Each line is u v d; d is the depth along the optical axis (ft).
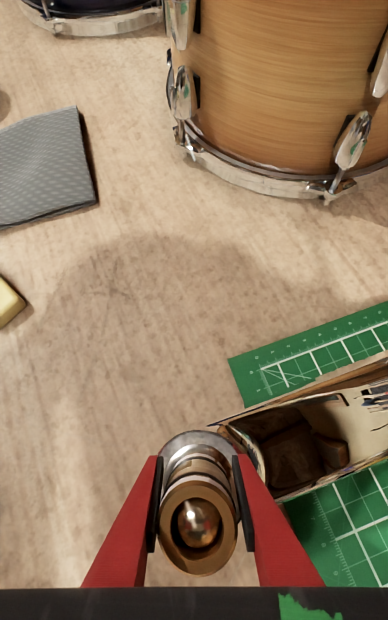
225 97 0.863
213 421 0.456
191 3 0.715
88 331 0.872
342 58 0.681
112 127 1.217
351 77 0.713
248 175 0.993
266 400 0.469
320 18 0.629
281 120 0.834
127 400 0.791
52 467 0.734
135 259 0.962
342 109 0.780
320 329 0.834
